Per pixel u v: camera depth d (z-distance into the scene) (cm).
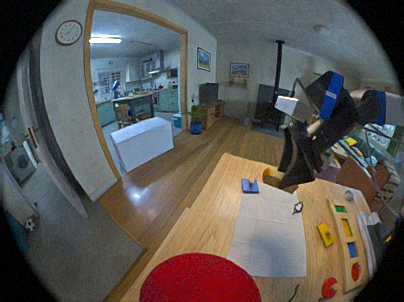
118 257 58.0
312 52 160.1
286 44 184.9
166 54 351.6
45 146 46.2
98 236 67.1
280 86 272.1
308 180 16.9
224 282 9.2
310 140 13.3
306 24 73.7
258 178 40.4
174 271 10.6
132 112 234.5
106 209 94.1
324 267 10.5
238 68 297.1
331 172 146.8
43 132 48.3
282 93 278.2
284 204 30.0
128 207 102.4
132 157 148.0
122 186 125.2
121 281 41.6
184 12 116.3
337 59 114.6
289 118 305.3
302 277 11.2
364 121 7.0
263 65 261.9
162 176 146.1
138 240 75.8
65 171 93.5
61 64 32.8
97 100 290.2
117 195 112.7
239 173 42.8
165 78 409.6
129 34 158.4
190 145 215.3
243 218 27.6
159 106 423.6
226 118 372.1
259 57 253.4
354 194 25.6
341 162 175.1
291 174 18.9
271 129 310.9
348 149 149.3
